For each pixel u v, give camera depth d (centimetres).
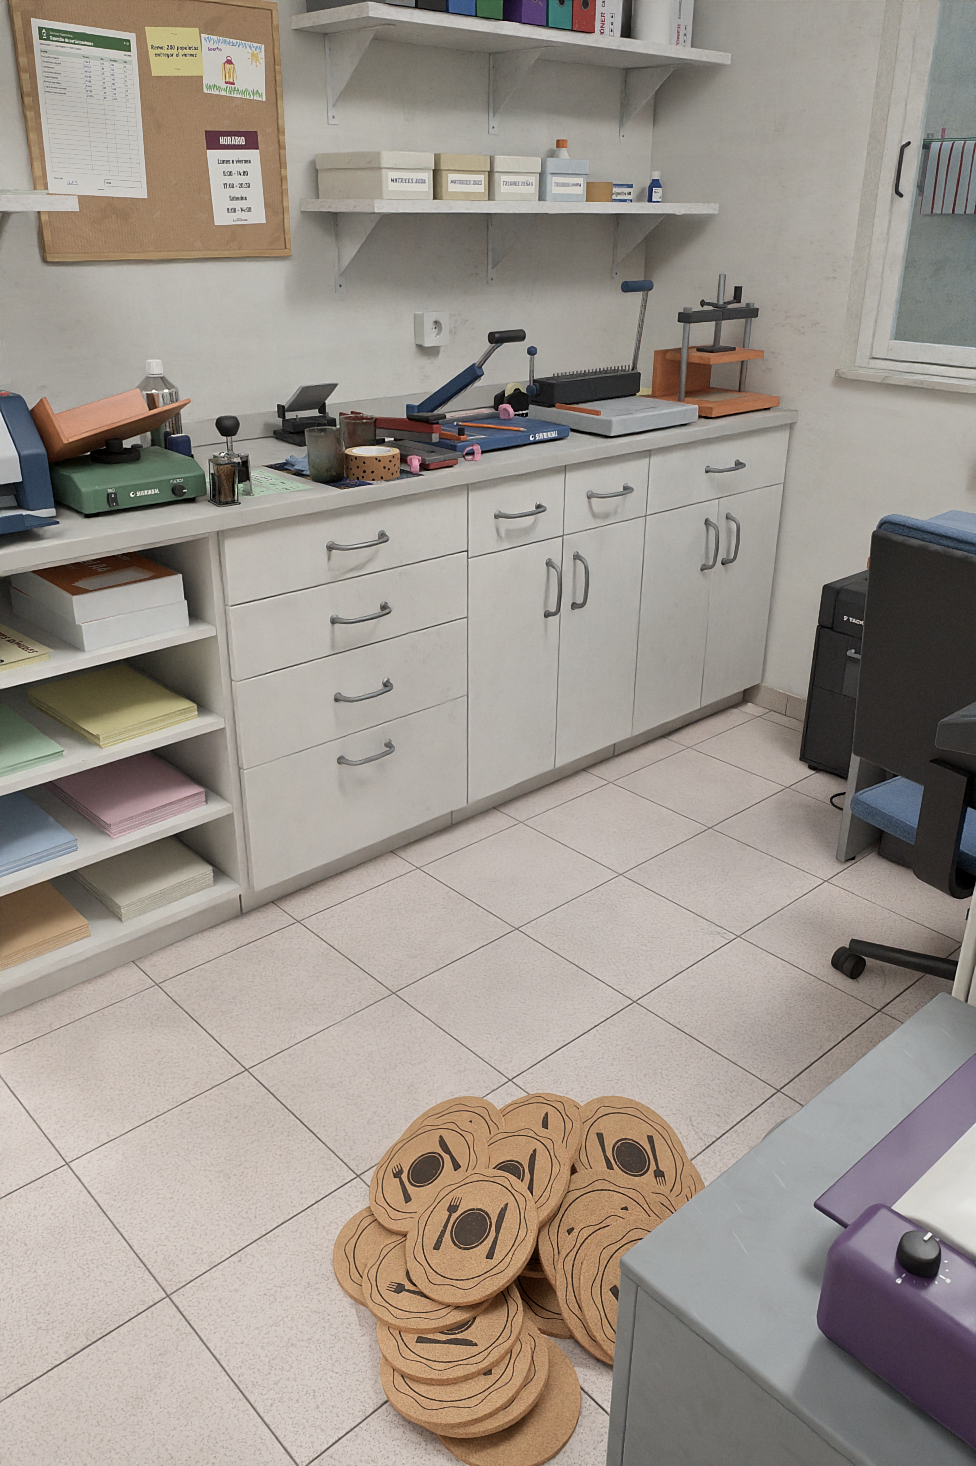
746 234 319.4
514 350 323.2
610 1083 204.3
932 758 183.6
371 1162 187.0
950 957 239.6
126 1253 170.5
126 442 254.0
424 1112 191.2
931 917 253.1
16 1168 185.3
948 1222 75.6
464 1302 155.8
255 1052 211.0
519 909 254.6
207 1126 194.0
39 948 220.1
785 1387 74.4
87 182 232.0
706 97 317.0
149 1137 191.6
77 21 221.7
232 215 254.6
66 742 217.8
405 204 252.1
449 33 255.4
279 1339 157.8
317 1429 146.2
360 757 253.0
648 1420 86.3
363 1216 175.8
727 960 238.0
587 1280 158.1
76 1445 144.1
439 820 285.5
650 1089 203.0
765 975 233.5
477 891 261.2
